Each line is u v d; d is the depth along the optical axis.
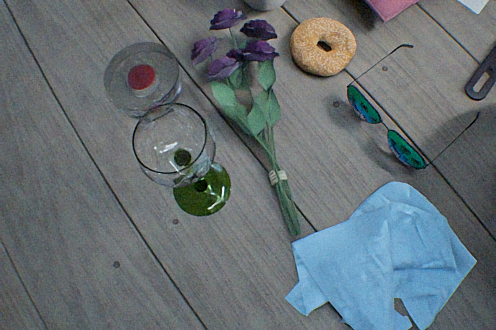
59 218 0.503
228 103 0.484
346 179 0.498
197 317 0.461
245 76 0.510
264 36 0.525
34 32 0.598
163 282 0.472
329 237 0.464
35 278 0.481
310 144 0.514
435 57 0.542
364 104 0.481
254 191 0.499
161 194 0.505
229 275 0.471
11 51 0.591
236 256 0.477
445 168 0.493
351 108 0.525
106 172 0.518
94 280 0.477
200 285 0.469
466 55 0.541
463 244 0.464
